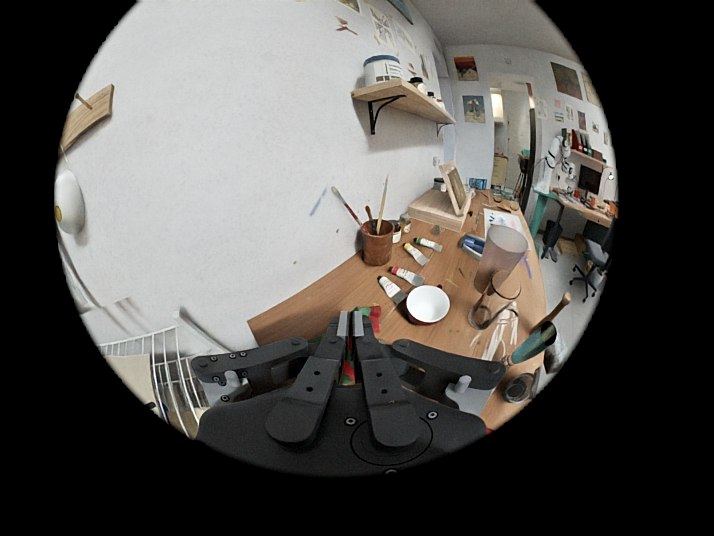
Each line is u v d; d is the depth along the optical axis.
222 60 0.167
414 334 0.236
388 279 0.407
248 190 0.274
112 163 0.072
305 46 0.263
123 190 0.099
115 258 0.077
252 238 0.294
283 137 0.299
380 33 0.414
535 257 0.248
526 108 1.559
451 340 0.189
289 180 0.329
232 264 0.269
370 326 0.082
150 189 0.142
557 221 0.526
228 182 0.245
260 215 0.299
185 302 0.191
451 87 1.568
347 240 0.502
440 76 1.482
